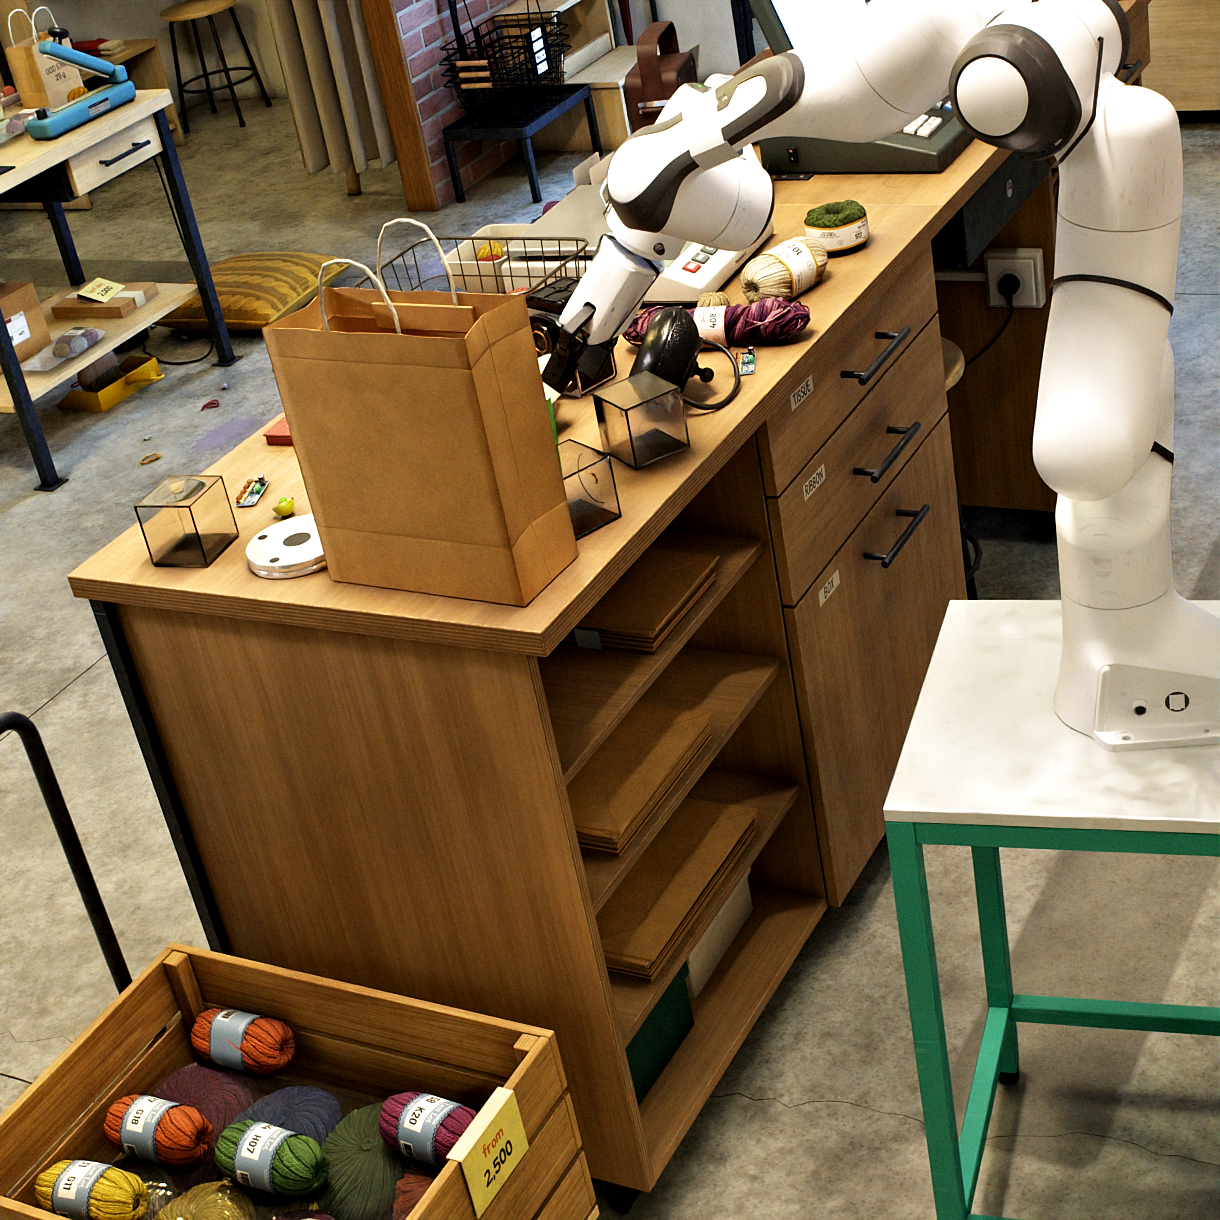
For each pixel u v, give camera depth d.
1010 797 1.973
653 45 3.124
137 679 2.431
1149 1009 2.522
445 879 2.352
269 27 7.843
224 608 2.257
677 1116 2.560
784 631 2.669
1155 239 1.778
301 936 2.547
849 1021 2.800
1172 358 1.950
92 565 2.373
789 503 2.595
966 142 3.113
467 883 2.337
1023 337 3.628
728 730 2.570
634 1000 2.456
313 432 2.120
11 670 4.160
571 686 2.374
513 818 2.240
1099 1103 2.584
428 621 2.112
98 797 3.667
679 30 7.018
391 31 6.067
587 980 2.325
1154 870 2.962
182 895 3.351
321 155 6.388
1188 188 5.340
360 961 2.514
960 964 2.861
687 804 2.731
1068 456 1.820
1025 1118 2.584
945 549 3.122
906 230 2.851
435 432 2.031
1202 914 2.860
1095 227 1.777
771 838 2.875
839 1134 2.619
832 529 2.726
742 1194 2.559
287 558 2.254
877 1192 2.521
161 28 7.926
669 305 2.764
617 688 2.352
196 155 7.452
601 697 2.341
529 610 2.088
